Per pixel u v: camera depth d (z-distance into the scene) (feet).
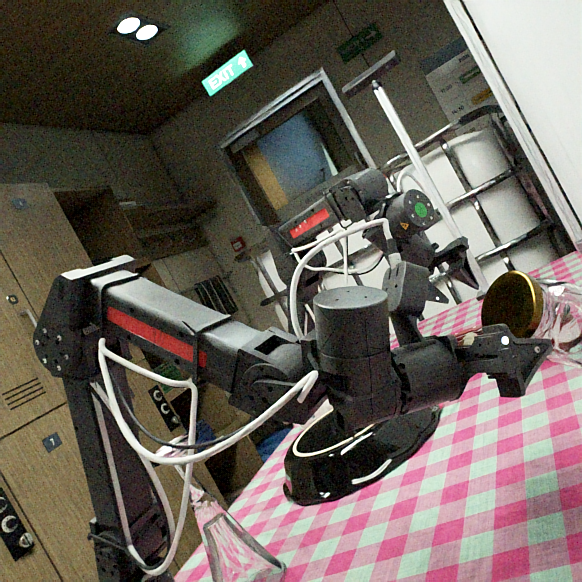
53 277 6.735
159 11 8.583
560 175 3.600
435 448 2.276
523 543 1.452
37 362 5.997
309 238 3.117
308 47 11.615
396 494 2.073
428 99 11.090
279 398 1.457
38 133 9.915
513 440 2.001
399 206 2.510
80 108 10.221
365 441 2.354
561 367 2.390
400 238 2.617
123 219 8.875
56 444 5.733
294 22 11.487
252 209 12.664
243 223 12.843
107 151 11.464
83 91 9.693
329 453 2.391
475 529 1.617
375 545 1.815
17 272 6.315
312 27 11.511
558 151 2.930
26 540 4.927
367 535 1.901
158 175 12.743
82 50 8.504
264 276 7.278
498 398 2.425
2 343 5.744
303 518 2.296
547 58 1.766
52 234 7.045
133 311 1.676
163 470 6.820
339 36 11.380
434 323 4.529
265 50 11.905
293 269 3.244
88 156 10.844
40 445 5.584
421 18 10.842
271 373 1.479
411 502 1.959
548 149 3.519
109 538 1.997
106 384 1.613
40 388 5.880
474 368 1.453
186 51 10.257
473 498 1.777
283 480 2.854
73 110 10.156
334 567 1.817
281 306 7.298
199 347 1.583
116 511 1.871
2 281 6.089
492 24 2.866
